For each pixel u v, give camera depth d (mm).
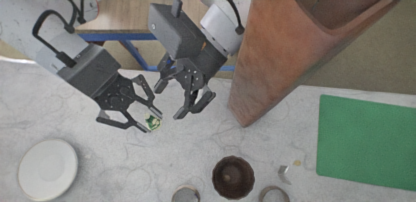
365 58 1347
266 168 414
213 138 429
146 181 411
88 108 448
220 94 451
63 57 195
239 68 243
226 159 369
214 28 241
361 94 446
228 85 455
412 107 436
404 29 1392
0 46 1408
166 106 446
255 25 159
